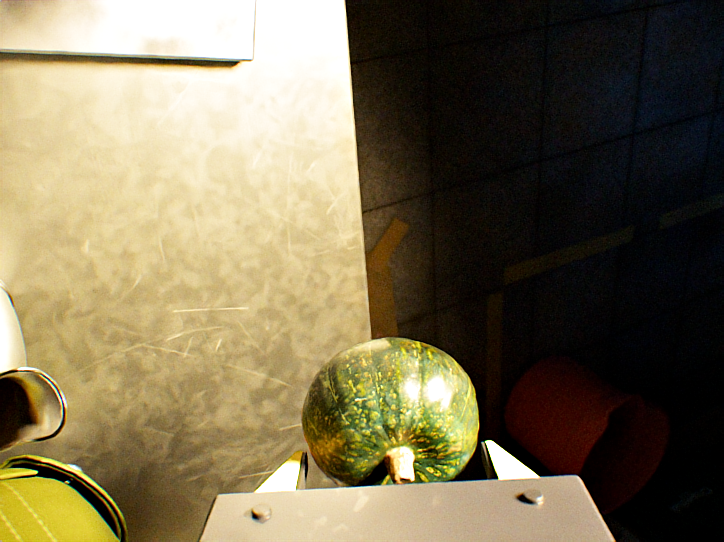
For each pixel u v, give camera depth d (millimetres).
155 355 380
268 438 441
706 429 2220
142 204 345
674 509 2041
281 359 422
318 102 370
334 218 403
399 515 214
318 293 417
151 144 336
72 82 309
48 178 319
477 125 1509
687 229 2022
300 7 346
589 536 198
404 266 1560
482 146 1538
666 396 2318
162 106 332
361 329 444
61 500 322
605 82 1644
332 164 389
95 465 388
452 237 1596
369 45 1314
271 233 386
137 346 373
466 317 1717
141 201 344
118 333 365
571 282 1860
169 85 330
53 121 311
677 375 2302
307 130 373
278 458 451
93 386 369
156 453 405
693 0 1682
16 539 284
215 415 415
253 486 450
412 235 1537
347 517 215
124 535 363
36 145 312
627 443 1897
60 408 256
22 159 311
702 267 2133
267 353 416
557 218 1740
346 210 405
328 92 371
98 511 369
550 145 1635
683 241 2035
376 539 203
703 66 1789
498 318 1773
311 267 408
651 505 2062
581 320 1943
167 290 369
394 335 1619
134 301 362
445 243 1593
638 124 1754
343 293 426
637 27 1627
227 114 349
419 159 1469
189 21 313
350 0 1262
